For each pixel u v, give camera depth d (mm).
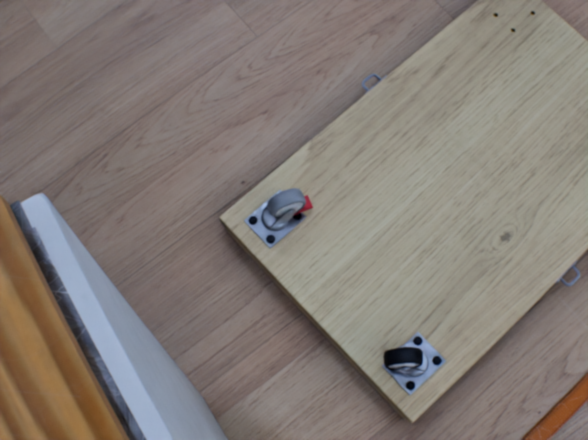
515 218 1239
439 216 1242
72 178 1316
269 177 1266
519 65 1318
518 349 1218
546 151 1271
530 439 1170
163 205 1299
